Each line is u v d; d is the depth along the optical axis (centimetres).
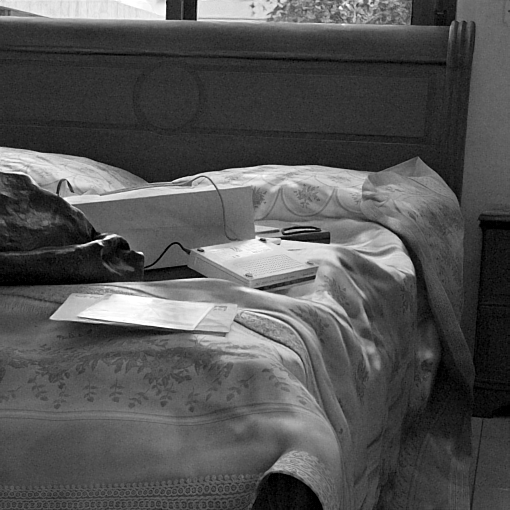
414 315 230.7
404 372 221.2
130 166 332.8
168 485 111.5
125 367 124.6
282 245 221.3
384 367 195.0
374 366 175.0
